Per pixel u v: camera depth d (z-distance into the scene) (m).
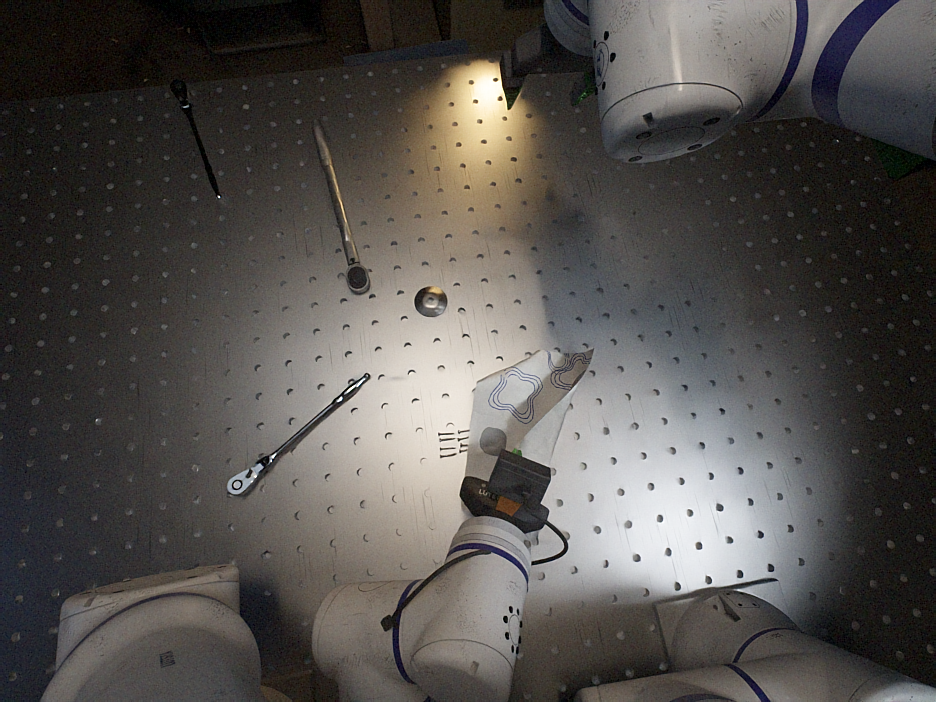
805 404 0.795
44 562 0.694
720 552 0.726
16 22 2.104
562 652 0.682
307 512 0.724
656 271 0.856
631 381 0.797
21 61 2.046
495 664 0.421
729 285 0.853
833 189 0.917
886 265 0.874
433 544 0.717
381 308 0.820
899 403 0.801
